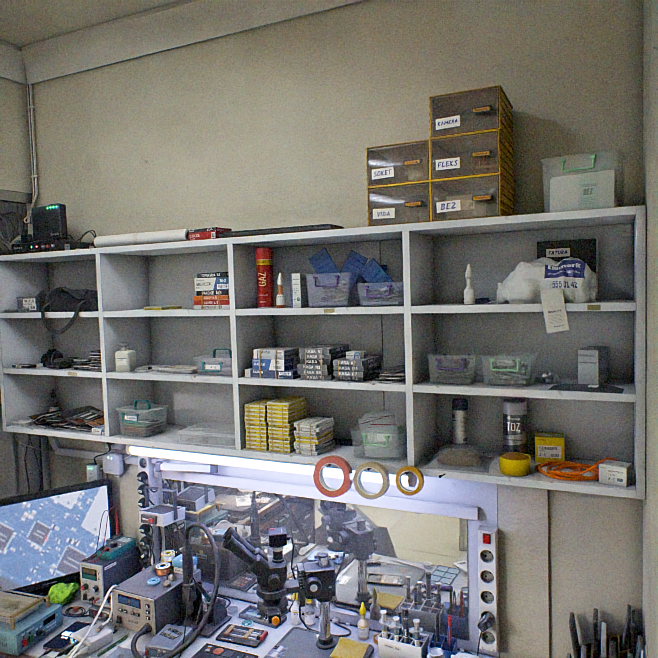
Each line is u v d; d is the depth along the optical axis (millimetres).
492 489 1782
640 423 1397
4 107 2414
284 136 2010
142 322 2264
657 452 995
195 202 2183
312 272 1994
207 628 1993
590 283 1492
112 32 2217
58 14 2112
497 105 1498
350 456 1772
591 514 1681
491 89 1502
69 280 2470
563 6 1624
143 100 2252
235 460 1916
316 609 2068
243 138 2079
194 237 1934
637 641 1463
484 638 1799
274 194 2042
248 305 1922
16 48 2360
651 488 1179
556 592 1736
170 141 2212
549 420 1706
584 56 1611
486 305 1530
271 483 2091
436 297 1821
